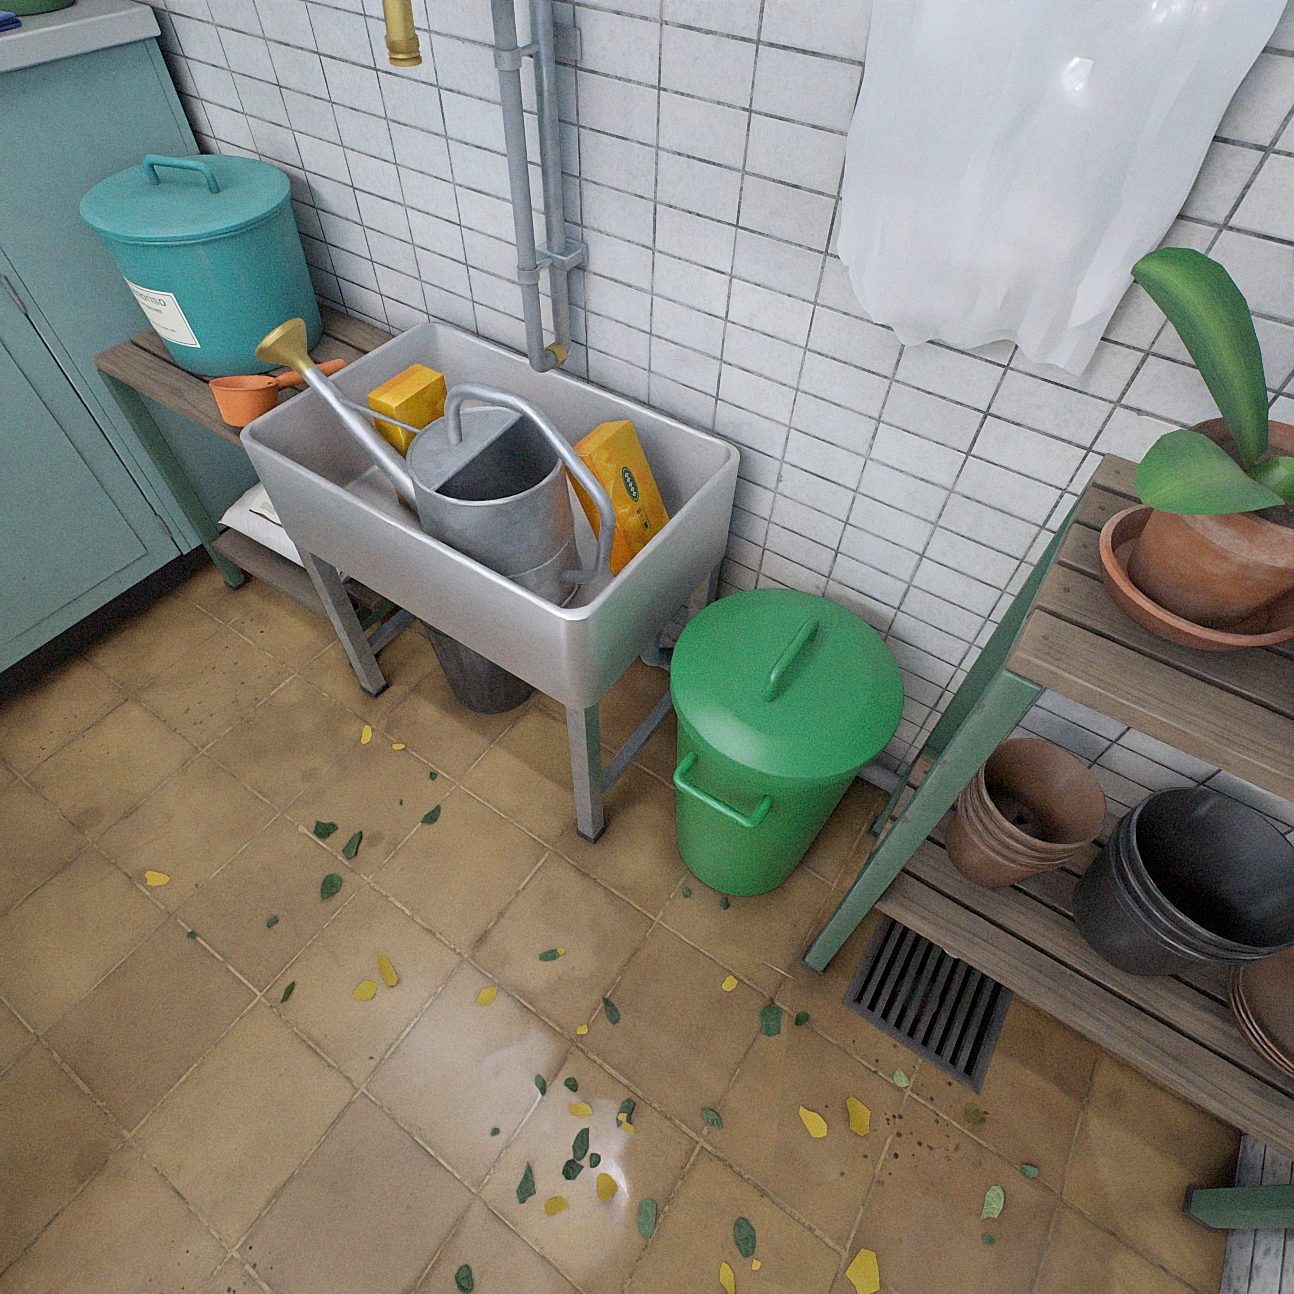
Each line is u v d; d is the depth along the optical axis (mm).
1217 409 628
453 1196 907
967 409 750
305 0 877
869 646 872
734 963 1082
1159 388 642
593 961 1079
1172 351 619
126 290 1145
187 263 954
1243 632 511
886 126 582
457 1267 866
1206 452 409
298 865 1156
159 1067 983
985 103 534
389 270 1106
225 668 1382
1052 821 821
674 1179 923
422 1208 899
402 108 900
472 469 962
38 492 1169
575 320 965
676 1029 1027
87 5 987
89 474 1220
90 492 1234
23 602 1225
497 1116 959
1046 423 715
